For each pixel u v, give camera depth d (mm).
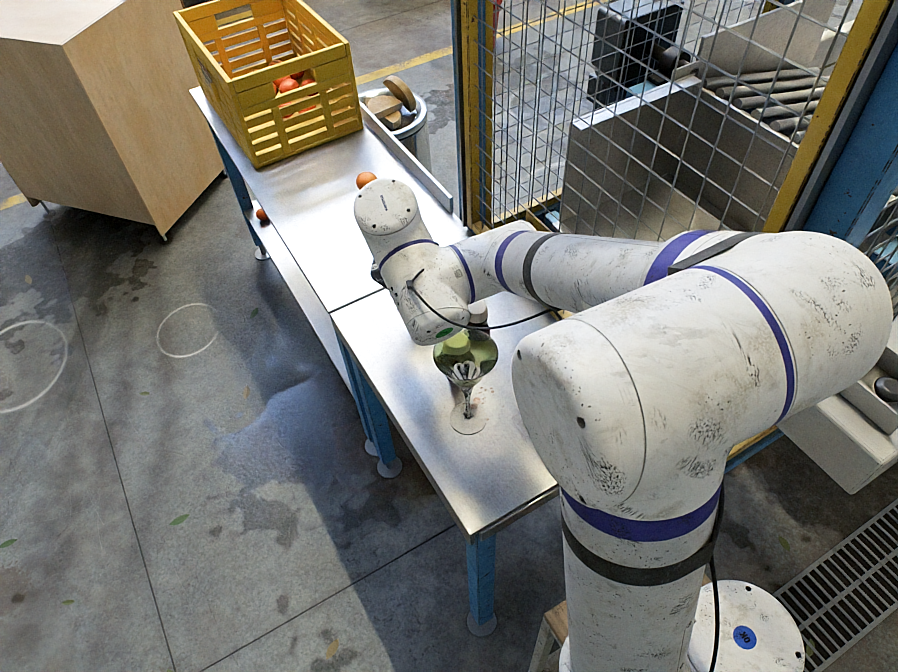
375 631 1669
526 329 1345
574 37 3610
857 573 1692
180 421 2113
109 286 2534
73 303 2485
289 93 1650
